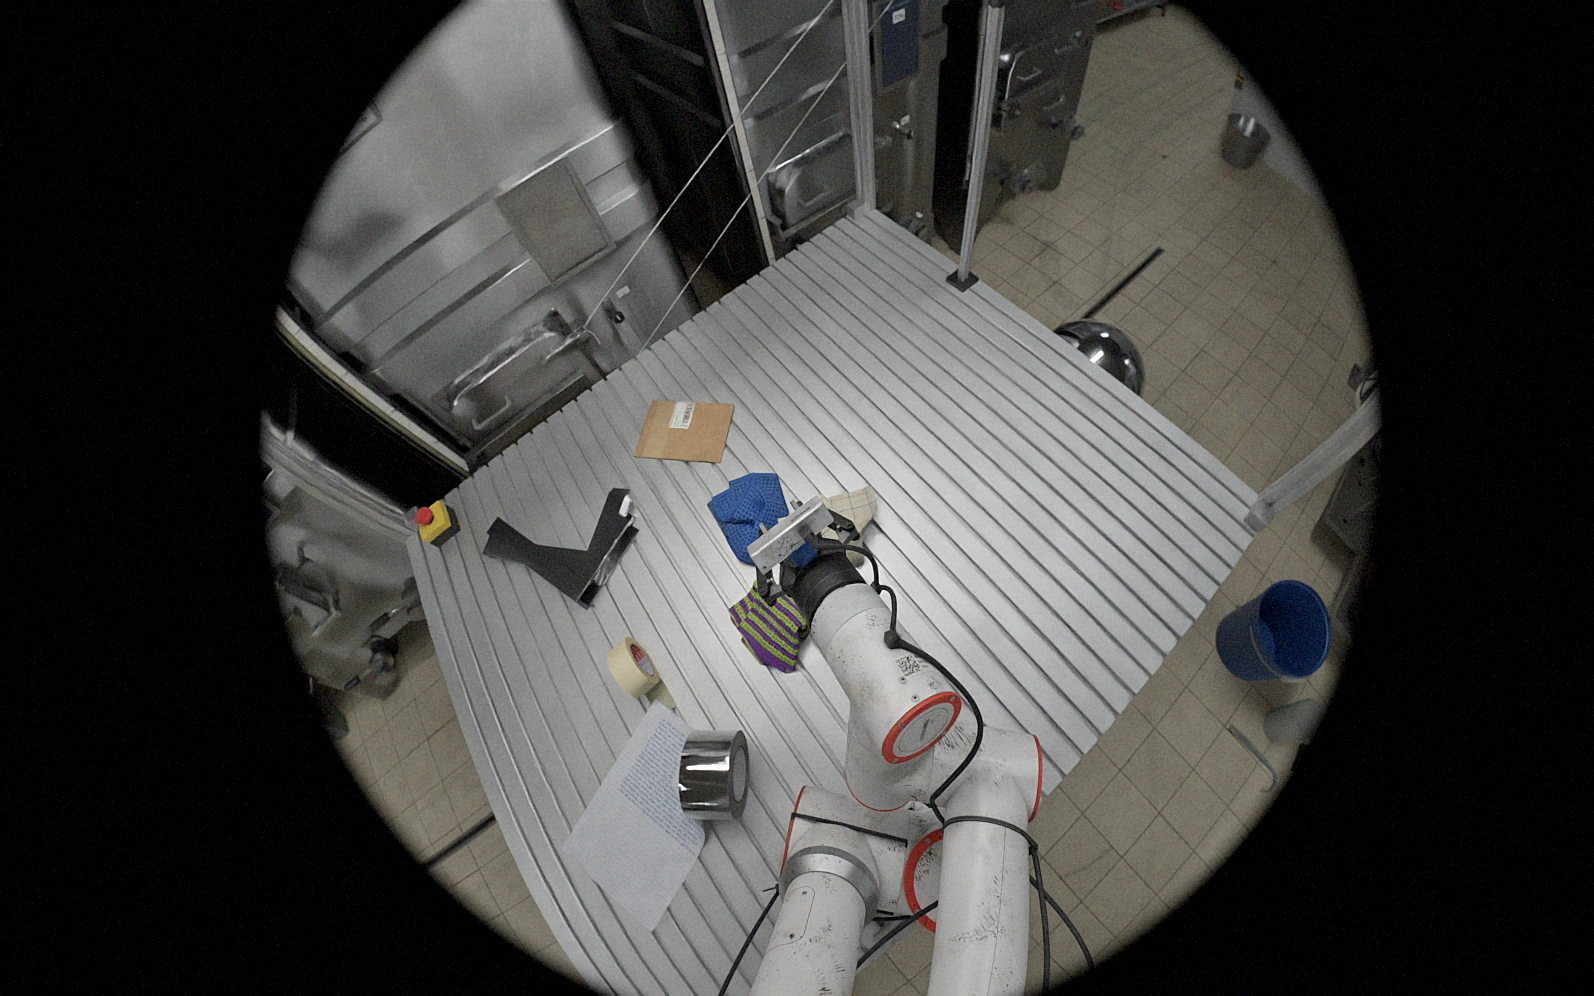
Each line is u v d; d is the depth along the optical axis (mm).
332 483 884
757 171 1435
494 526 1023
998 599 866
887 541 953
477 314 1142
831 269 1304
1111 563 867
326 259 842
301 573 1193
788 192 1475
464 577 1013
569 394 1389
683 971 647
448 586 1007
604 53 1702
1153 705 1482
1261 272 2251
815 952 390
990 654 836
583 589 932
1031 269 2415
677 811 765
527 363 1273
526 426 1358
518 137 973
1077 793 1401
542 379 1334
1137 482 932
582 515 1049
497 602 982
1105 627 819
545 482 1101
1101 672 786
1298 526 1662
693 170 1723
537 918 1371
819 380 1153
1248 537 849
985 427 1030
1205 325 2139
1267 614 1503
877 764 425
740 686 851
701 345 1234
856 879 485
